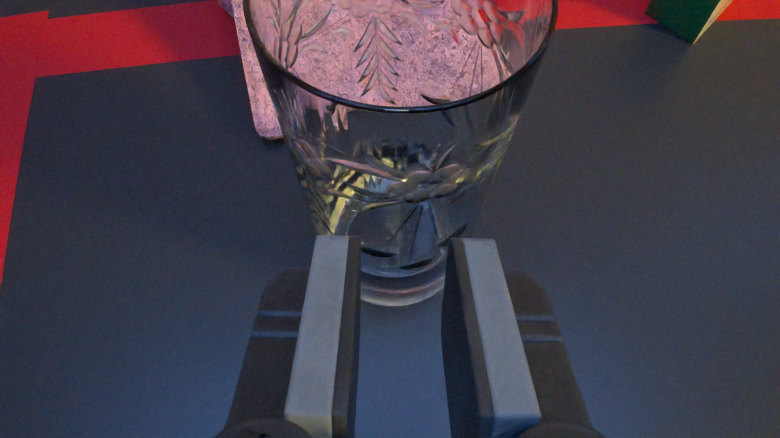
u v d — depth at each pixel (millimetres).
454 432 82
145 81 274
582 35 291
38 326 220
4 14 294
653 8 292
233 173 252
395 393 212
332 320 74
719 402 211
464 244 89
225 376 214
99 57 280
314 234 240
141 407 208
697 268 235
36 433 203
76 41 285
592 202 248
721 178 255
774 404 211
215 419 207
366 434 205
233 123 263
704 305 228
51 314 222
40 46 283
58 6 296
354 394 82
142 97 269
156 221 241
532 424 63
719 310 227
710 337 223
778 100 275
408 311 226
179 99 269
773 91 278
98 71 276
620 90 275
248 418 66
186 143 258
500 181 252
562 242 240
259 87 254
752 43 292
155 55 281
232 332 221
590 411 210
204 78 275
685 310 227
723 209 248
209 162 254
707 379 215
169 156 255
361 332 222
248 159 255
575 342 221
